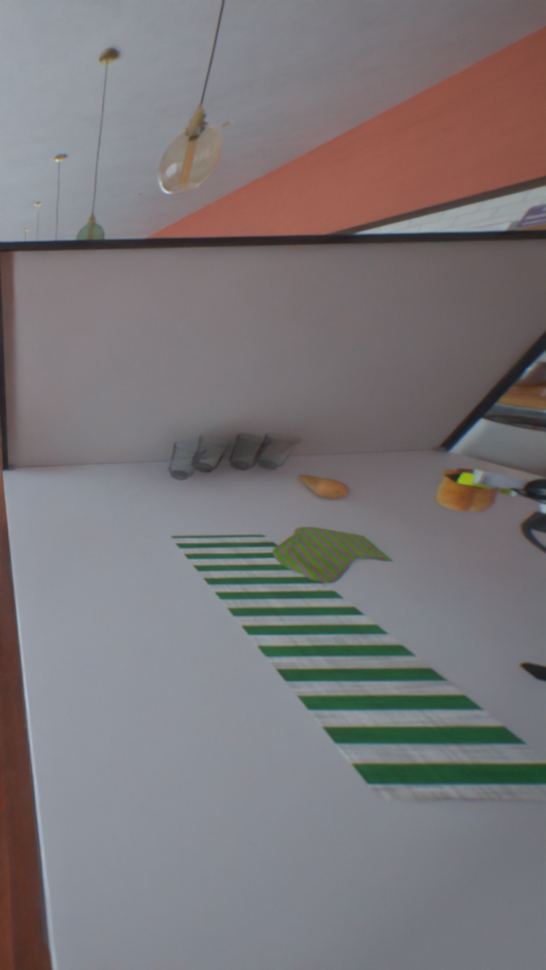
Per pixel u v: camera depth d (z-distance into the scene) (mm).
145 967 206
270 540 595
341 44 1500
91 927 220
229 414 863
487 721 324
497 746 305
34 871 565
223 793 281
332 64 1618
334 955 208
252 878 238
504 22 1411
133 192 3155
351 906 225
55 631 433
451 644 401
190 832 260
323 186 2383
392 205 2002
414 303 716
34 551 586
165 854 250
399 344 770
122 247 614
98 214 3770
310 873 239
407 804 271
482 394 865
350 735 316
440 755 300
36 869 567
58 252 626
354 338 756
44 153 2384
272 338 747
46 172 2684
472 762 295
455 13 1361
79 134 2156
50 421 850
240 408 854
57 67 1586
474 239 634
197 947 212
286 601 467
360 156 2145
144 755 307
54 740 320
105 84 1709
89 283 661
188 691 358
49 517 688
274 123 2098
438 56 1587
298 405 857
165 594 486
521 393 1351
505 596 466
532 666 368
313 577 505
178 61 1571
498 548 560
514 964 204
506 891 229
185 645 409
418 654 390
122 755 307
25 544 605
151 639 418
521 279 697
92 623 443
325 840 254
